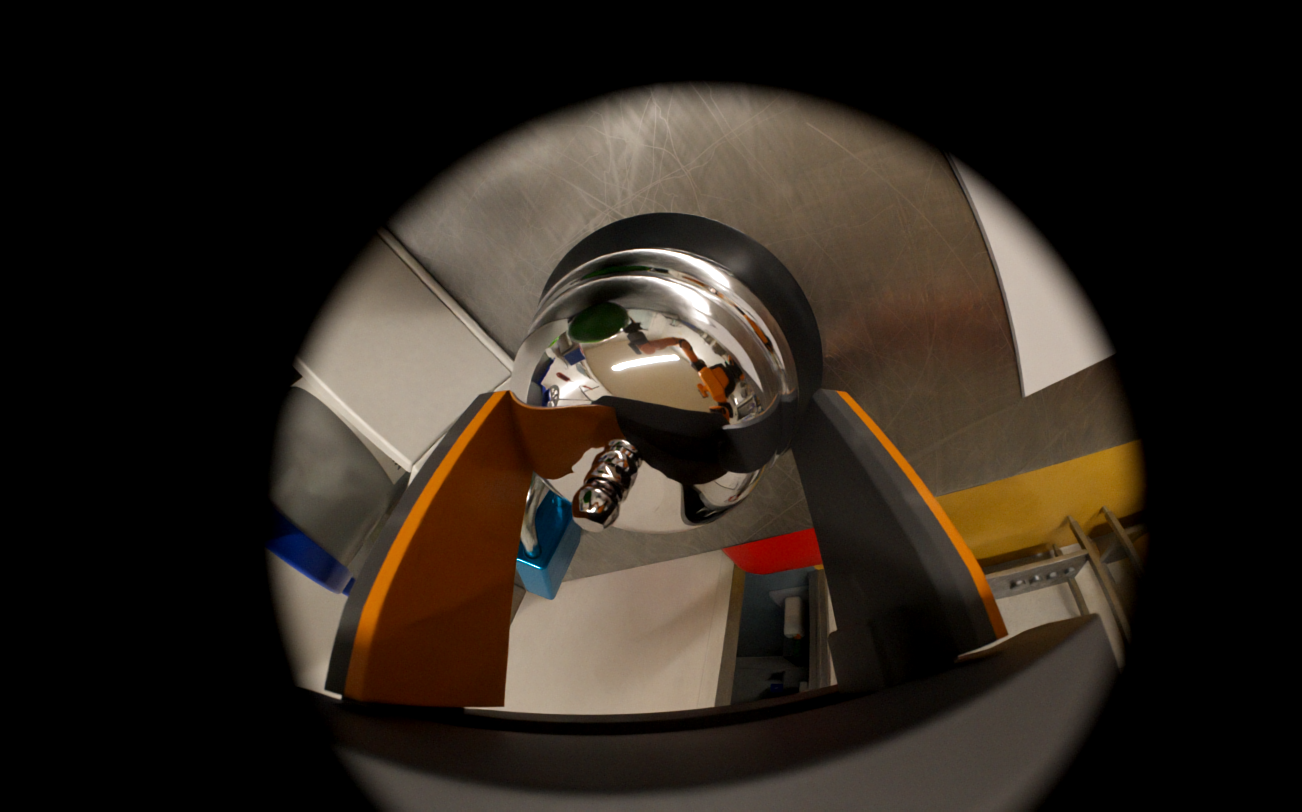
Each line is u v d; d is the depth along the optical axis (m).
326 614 0.145
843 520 0.054
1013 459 0.074
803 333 0.058
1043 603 1.170
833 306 0.057
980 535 1.299
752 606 2.429
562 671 0.340
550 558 0.109
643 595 0.500
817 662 1.452
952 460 0.081
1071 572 0.969
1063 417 0.056
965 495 1.122
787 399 0.055
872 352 0.063
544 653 0.327
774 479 0.104
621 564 0.178
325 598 0.148
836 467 0.056
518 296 0.062
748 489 0.060
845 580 0.054
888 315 0.055
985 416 0.066
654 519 0.061
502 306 0.064
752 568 0.634
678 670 0.521
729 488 0.055
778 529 0.126
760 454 0.053
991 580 1.183
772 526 0.125
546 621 0.343
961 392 0.064
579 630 0.379
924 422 0.074
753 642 3.287
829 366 0.069
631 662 0.438
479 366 0.067
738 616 0.750
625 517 0.062
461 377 0.062
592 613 0.405
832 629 1.680
